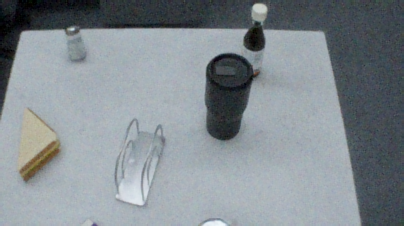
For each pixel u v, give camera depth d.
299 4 2.281
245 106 0.926
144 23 2.125
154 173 0.954
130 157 0.968
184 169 0.964
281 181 0.958
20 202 0.907
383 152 1.867
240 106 0.908
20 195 0.915
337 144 1.008
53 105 1.030
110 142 0.989
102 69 1.087
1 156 0.958
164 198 0.929
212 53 1.123
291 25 2.204
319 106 1.057
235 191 0.943
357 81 2.050
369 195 1.766
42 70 1.079
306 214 0.922
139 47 1.124
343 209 0.930
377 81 2.055
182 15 2.094
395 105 1.992
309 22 2.220
